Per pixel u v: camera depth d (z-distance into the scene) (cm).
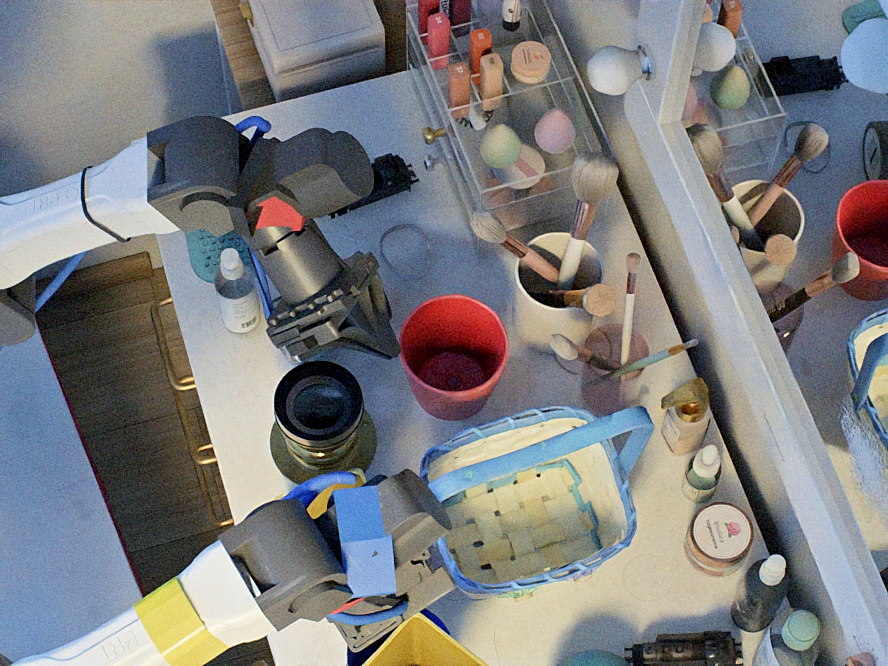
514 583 160.6
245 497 176.3
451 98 181.9
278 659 168.6
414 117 197.7
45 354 187.9
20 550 177.5
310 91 204.4
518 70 185.7
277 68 198.4
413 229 190.8
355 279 149.2
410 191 192.3
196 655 126.3
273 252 147.4
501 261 189.4
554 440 154.8
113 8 219.5
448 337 181.5
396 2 212.6
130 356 267.8
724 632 167.6
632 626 170.9
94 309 271.4
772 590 161.8
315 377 173.1
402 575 142.6
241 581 125.6
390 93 199.1
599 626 170.9
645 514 176.4
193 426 262.7
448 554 161.2
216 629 124.8
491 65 179.3
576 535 174.8
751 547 174.9
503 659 169.1
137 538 254.3
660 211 189.0
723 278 158.9
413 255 189.5
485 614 171.2
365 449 178.6
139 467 259.4
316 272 148.3
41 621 174.1
